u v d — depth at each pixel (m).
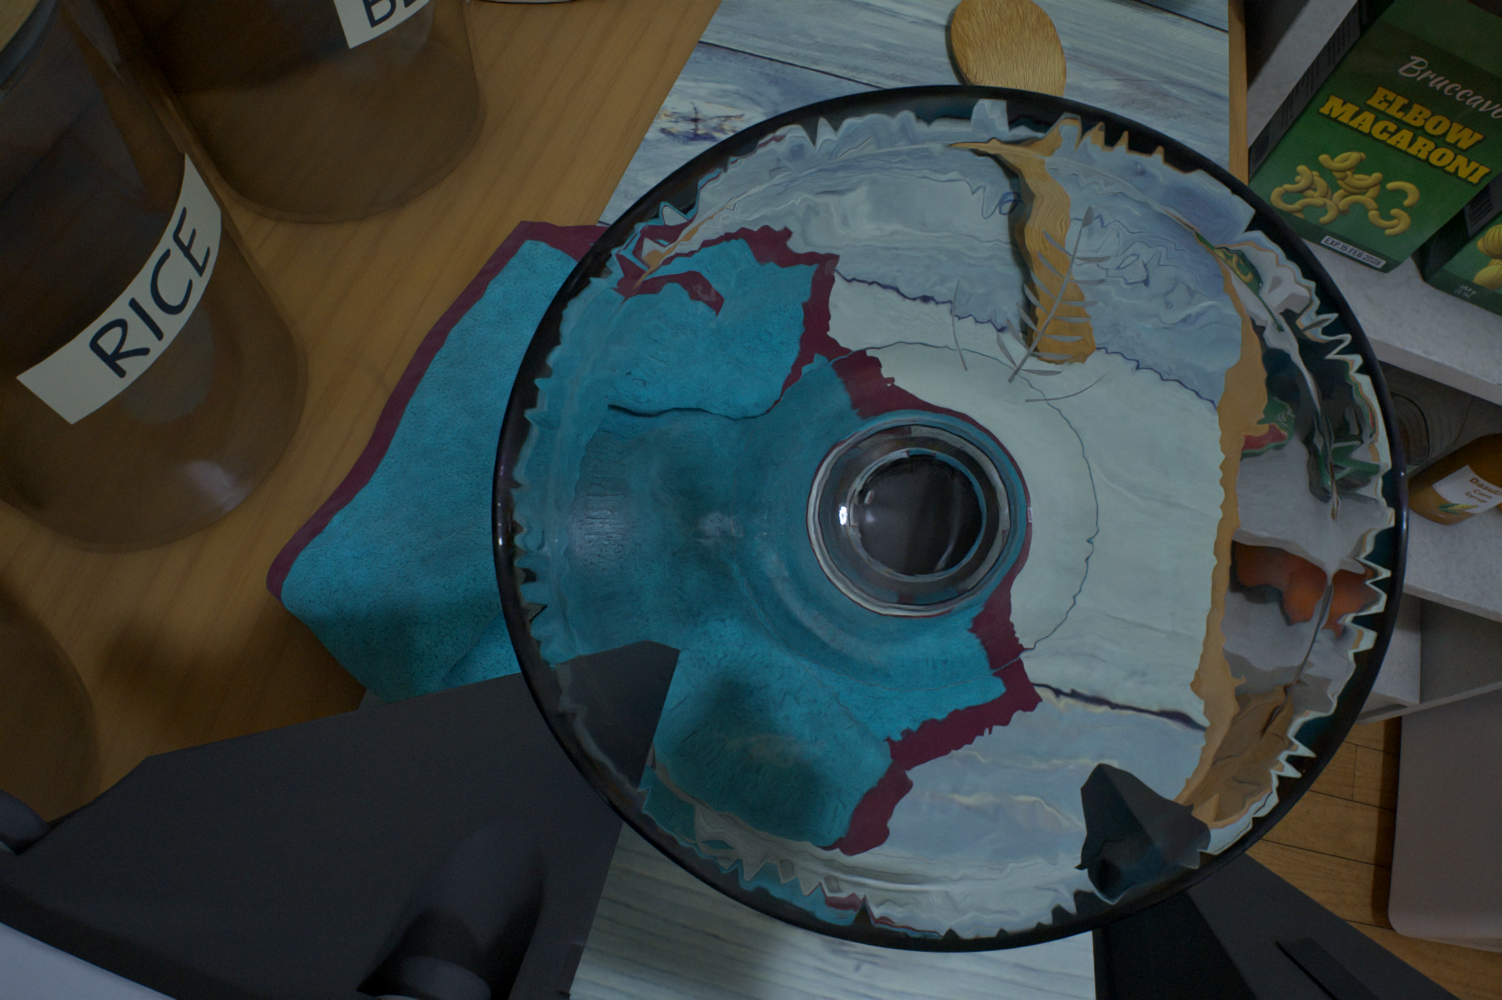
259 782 0.057
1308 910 0.081
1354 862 1.099
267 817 0.054
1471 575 0.808
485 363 0.265
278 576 0.238
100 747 0.220
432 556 0.229
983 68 0.355
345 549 0.238
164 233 0.181
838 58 0.354
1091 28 0.382
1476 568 0.812
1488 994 1.027
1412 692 1.065
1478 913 0.886
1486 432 0.886
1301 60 0.390
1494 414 0.899
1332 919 0.080
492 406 0.256
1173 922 0.079
